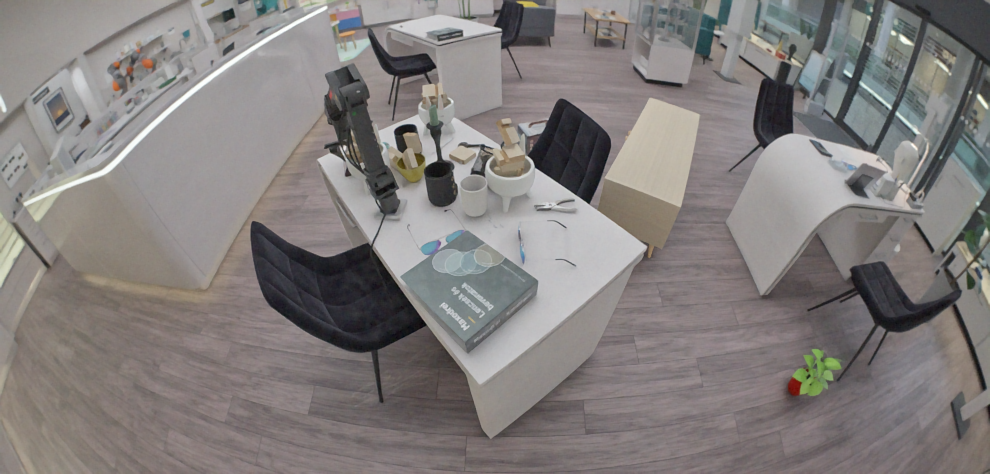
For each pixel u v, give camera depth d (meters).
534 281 0.797
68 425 0.895
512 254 0.930
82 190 1.019
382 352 1.529
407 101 3.308
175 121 1.378
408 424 1.299
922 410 0.797
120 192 1.067
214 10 4.959
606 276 0.868
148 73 3.726
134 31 3.080
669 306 1.626
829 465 0.887
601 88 3.412
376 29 5.986
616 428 1.247
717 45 5.385
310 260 1.179
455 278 0.824
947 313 1.138
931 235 1.601
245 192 2.121
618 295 1.094
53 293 1.669
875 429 0.896
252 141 2.152
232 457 1.112
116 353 1.378
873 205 1.036
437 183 1.001
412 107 3.200
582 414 1.303
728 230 1.963
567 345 1.034
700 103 3.271
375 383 1.423
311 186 2.423
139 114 2.268
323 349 1.533
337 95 0.783
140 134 1.138
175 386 1.309
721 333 1.489
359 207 1.086
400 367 1.478
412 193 1.120
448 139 1.338
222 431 1.191
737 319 1.530
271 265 0.876
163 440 1.083
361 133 0.870
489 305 0.760
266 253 0.887
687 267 1.785
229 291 1.769
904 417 0.844
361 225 1.029
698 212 2.084
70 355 1.268
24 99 1.182
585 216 1.018
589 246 0.939
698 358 1.416
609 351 1.491
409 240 0.978
